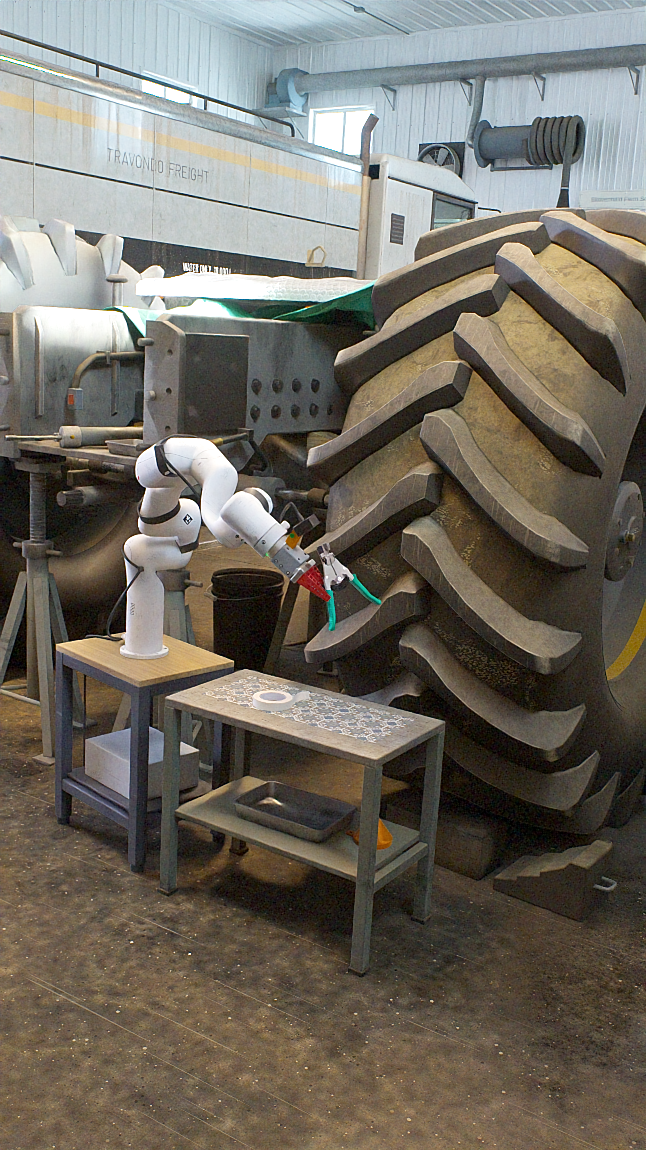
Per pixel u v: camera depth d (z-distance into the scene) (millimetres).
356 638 2710
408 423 2627
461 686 2622
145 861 2804
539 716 2626
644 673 3321
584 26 14725
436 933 2593
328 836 2540
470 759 2774
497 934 2604
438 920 2651
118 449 3153
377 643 2759
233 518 2275
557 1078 2104
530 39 15148
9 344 3271
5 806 3129
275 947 2495
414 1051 2159
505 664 2582
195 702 2573
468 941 2566
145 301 4443
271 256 8941
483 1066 2127
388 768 3097
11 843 2913
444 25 15666
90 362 3464
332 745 2355
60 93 6906
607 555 3067
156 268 4483
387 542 2654
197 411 3109
